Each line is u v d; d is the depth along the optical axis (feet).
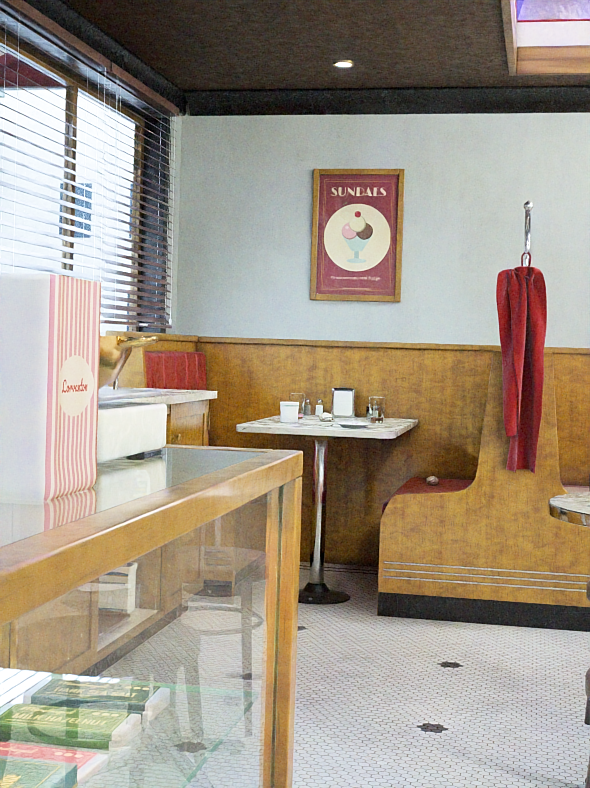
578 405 18.824
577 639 14.937
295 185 19.690
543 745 10.820
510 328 15.227
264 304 19.851
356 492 19.571
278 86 19.018
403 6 14.403
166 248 19.426
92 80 16.636
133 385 16.483
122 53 16.826
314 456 16.865
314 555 16.877
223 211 19.946
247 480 3.712
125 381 16.505
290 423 17.223
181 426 14.675
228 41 16.316
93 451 3.220
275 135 19.733
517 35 17.589
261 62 17.455
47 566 2.197
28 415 2.925
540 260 18.935
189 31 15.861
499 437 15.506
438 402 19.262
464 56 16.726
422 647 14.281
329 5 14.460
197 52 16.982
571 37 17.436
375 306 19.481
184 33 15.970
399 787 9.661
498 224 19.050
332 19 15.068
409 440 19.373
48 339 2.917
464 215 19.153
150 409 4.145
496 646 14.446
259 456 4.291
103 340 3.898
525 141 18.929
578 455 18.845
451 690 12.495
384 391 19.432
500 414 15.495
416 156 19.279
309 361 19.666
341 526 19.637
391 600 15.845
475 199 19.111
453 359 19.194
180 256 20.117
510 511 15.505
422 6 14.378
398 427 17.093
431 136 19.222
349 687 12.486
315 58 17.113
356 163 19.477
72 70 16.062
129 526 2.637
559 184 18.843
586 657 14.053
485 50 16.360
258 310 19.875
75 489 3.108
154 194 19.256
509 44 15.930
